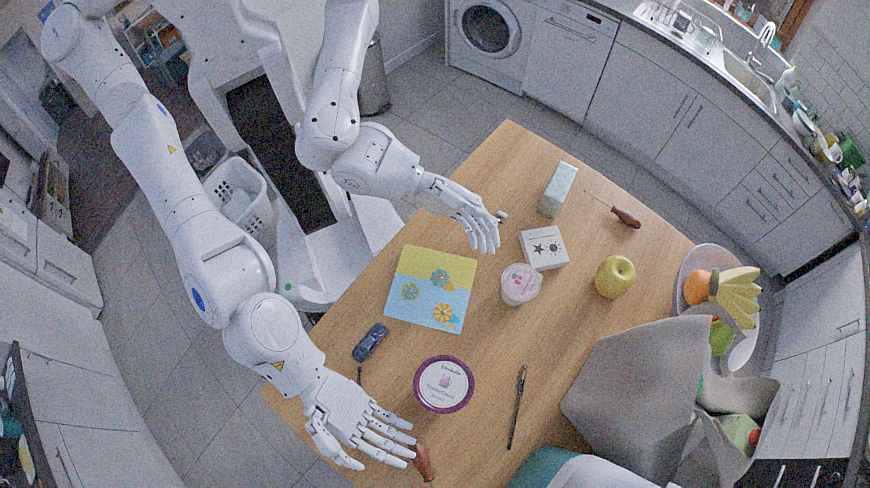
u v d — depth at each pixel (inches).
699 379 10.45
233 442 46.87
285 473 45.17
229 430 47.85
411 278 23.31
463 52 80.31
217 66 17.40
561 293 22.88
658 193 68.76
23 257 28.04
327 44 18.80
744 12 34.97
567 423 18.95
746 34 38.35
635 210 25.76
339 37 18.68
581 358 20.83
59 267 41.90
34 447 11.72
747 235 55.96
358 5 19.06
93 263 62.90
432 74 86.10
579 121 76.44
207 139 68.13
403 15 75.49
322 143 16.67
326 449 12.32
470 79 84.91
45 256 37.23
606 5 44.39
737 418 11.72
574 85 65.63
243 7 16.22
